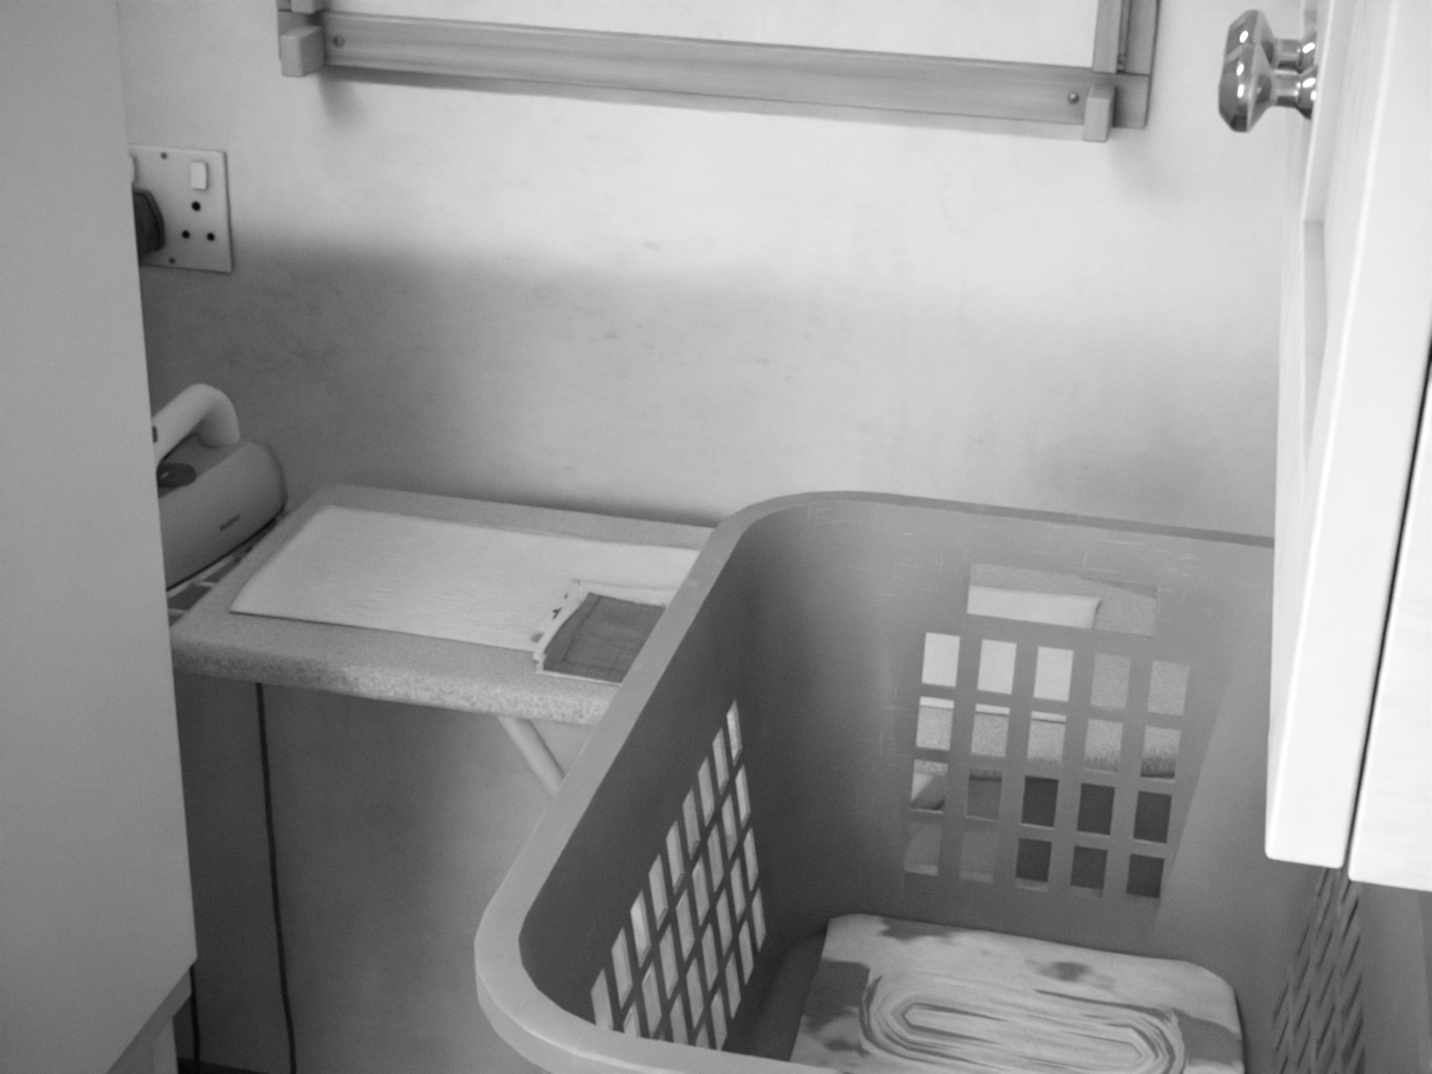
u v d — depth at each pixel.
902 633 1.365
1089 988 1.346
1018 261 1.962
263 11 2.031
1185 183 1.901
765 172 1.982
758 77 1.928
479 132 2.029
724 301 2.040
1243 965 1.343
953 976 1.354
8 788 1.220
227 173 2.104
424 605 1.860
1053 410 2.009
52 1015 1.302
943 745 1.676
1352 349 0.470
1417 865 0.512
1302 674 0.502
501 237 2.065
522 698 1.740
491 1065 2.461
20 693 1.221
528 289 2.080
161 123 2.099
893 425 2.050
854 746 1.386
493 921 0.934
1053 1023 1.315
